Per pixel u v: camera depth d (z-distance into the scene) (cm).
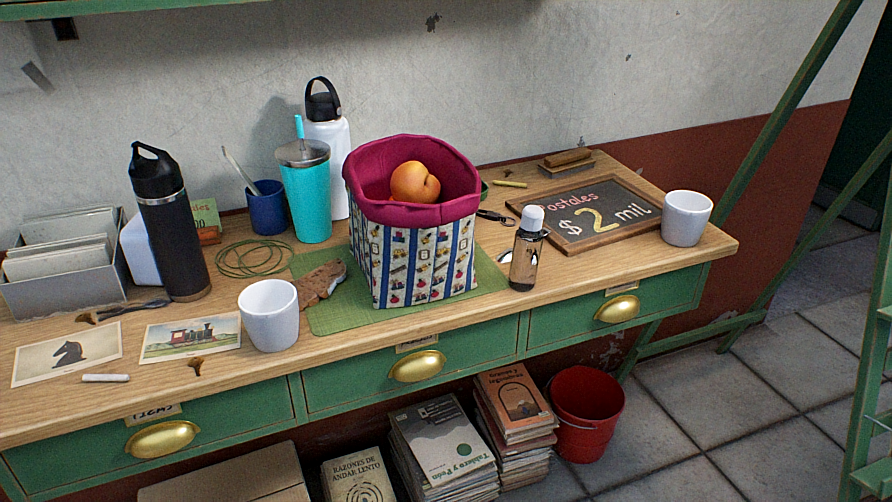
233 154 119.3
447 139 135.8
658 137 158.7
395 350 100.3
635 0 135.1
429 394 178.4
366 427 175.6
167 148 114.0
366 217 90.1
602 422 162.8
